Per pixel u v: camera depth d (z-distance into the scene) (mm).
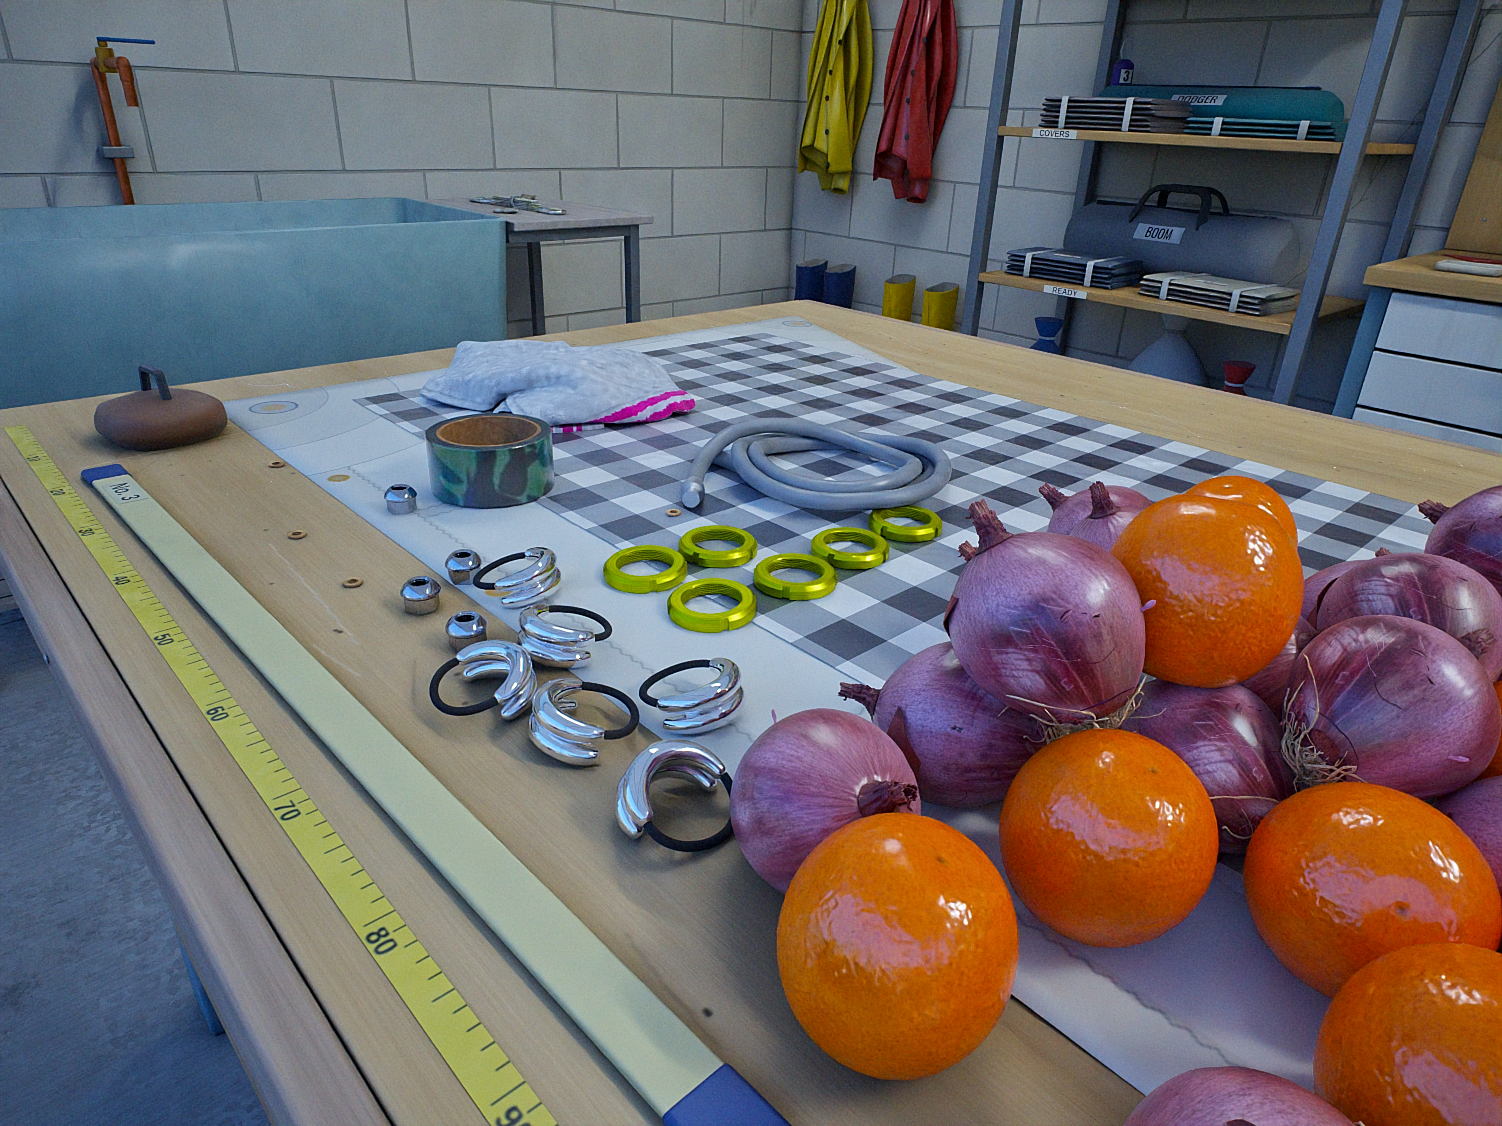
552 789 451
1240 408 1114
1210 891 407
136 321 1799
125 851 1498
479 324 2284
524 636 549
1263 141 1985
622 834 425
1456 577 436
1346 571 477
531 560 640
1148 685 428
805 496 752
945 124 3124
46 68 2070
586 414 927
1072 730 431
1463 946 282
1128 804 339
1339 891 322
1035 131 2337
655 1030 329
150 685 516
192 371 1897
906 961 284
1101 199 2816
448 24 2607
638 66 3043
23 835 1521
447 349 1225
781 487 762
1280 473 903
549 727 460
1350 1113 269
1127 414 1073
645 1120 306
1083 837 341
